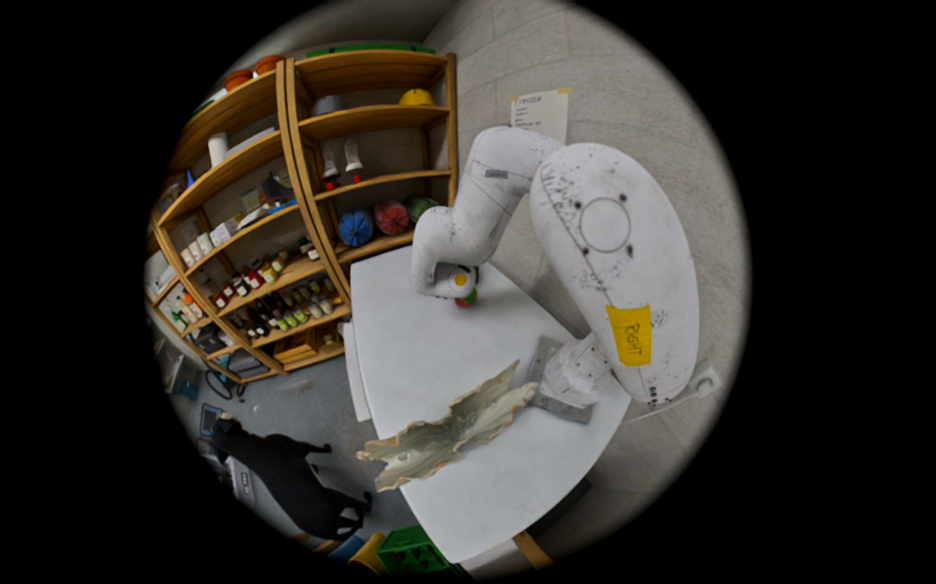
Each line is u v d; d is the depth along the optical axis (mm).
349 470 478
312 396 829
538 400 257
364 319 458
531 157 114
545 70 174
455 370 343
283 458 223
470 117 508
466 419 229
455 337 413
